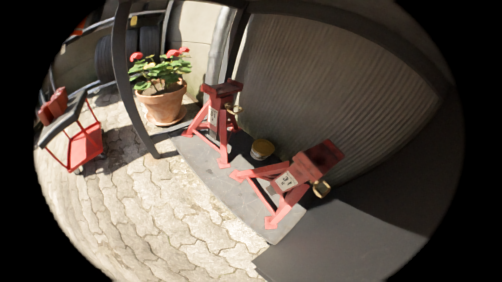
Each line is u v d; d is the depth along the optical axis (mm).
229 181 423
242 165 484
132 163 492
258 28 335
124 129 615
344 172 393
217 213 459
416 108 136
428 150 76
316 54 281
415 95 125
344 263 66
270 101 492
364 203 177
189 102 981
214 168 446
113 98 794
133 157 517
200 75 801
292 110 446
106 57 447
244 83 536
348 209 208
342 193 300
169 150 621
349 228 146
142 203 379
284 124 501
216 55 463
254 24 331
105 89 867
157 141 495
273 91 459
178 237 327
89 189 266
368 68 202
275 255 213
